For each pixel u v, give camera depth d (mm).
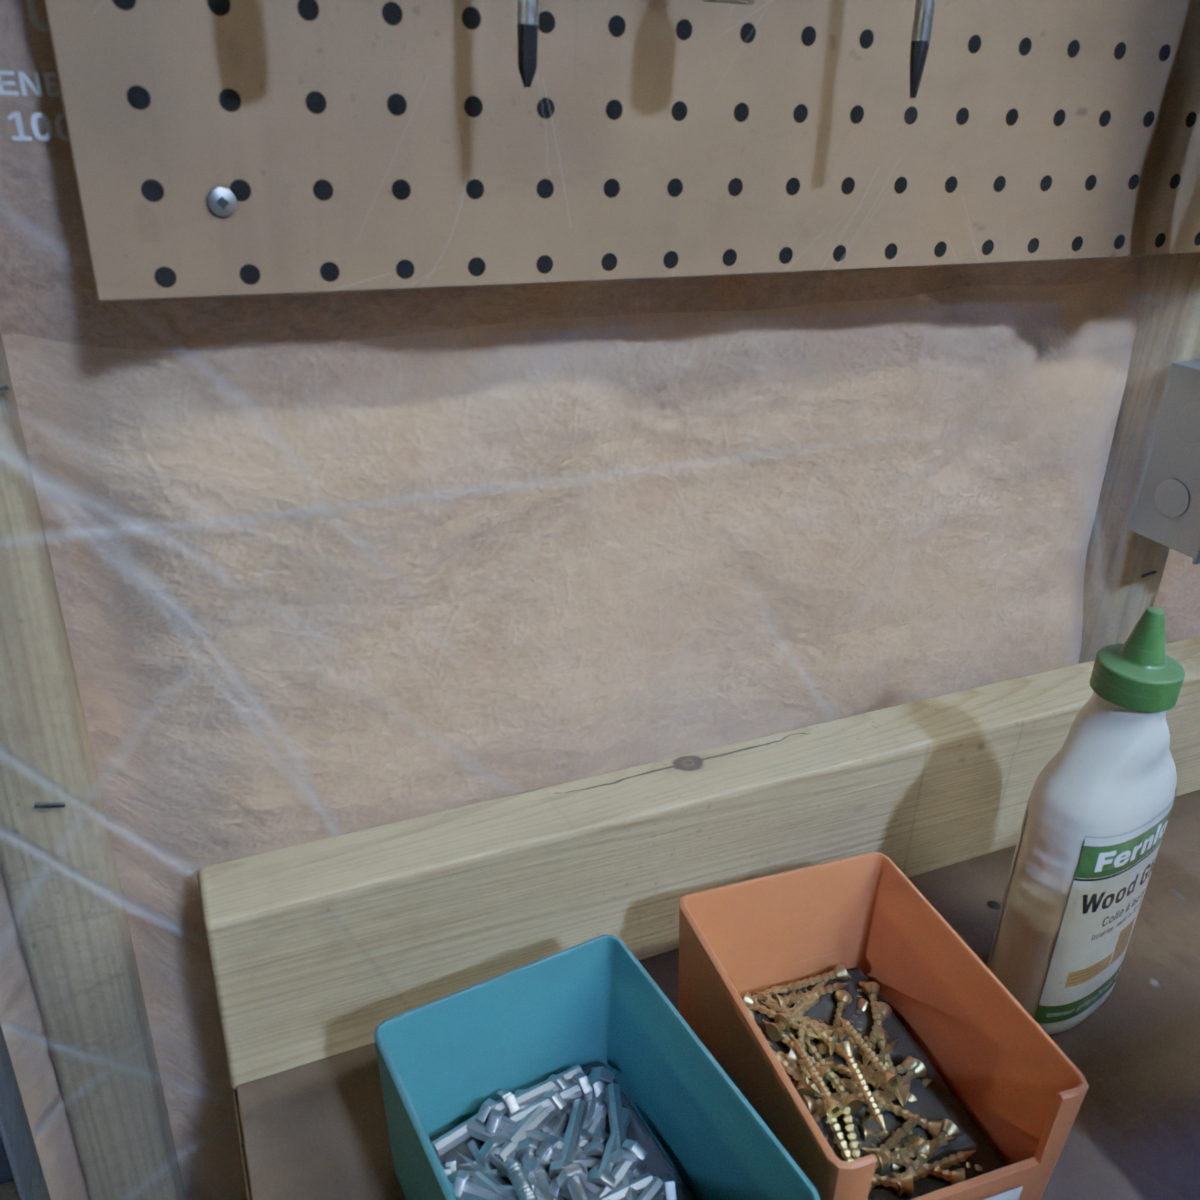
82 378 388
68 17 298
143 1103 516
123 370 384
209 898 430
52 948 462
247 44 317
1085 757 443
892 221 432
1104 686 437
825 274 496
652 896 511
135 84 310
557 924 493
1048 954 468
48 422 407
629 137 374
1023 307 567
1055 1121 379
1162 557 658
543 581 497
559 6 348
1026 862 463
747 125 390
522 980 420
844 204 420
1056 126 445
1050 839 449
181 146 321
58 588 439
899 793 554
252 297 380
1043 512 614
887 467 549
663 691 561
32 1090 507
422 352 428
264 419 407
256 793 467
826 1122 429
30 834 436
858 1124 429
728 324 482
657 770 518
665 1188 399
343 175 342
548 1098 427
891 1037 468
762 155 397
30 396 405
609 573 515
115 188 319
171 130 318
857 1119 431
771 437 527
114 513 400
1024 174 449
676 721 579
